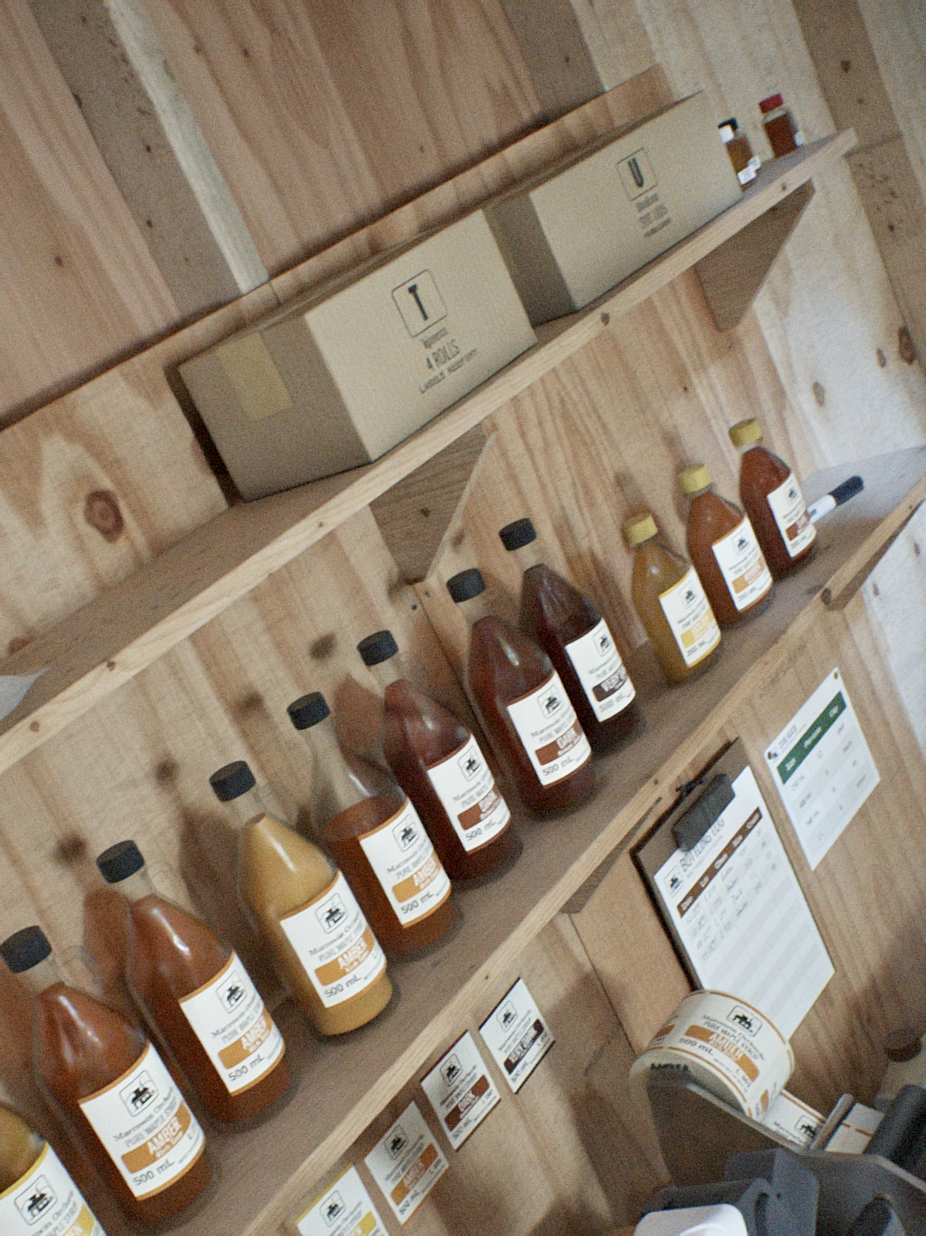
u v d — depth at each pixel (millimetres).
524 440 1674
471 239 1384
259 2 1611
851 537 1777
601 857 1403
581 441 1738
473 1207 1534
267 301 1450
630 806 1436
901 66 2513
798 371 2238
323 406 1272
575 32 1829
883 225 2393
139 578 1289
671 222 1587
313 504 1235
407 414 1305
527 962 1613
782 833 1938
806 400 2246
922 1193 1335
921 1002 2127
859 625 2097
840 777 2034
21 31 1417
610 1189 1672
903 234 2383
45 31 1427
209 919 1351
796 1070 1918
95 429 1313
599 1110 1670
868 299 2385
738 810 1849
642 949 1739
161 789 1329
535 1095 1606
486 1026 1565
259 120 1598
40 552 1268
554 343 1416
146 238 1486
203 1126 1264
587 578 1726
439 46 1787
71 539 1289
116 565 1316
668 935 1772
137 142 1432
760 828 1876
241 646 1398
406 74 1748
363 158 1693
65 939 1256
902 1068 1937
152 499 1346
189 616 1121
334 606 1475
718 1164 1466
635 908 1737
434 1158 1504
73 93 1445
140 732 1319
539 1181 1600
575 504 1722
